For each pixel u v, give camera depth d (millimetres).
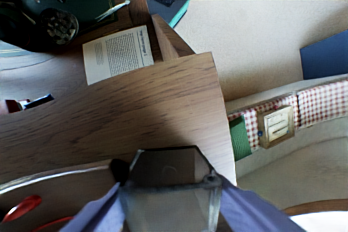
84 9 317
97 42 334
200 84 113
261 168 766
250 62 1135
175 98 113
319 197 477
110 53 342
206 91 114
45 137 109
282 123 671
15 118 105
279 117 631
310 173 580
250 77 1153
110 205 53
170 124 116
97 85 107
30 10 309
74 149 113
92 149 114
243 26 1088
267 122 613
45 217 101
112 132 113
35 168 112
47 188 97
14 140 107
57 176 97
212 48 1100
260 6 1070
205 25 1070
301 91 687
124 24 334
